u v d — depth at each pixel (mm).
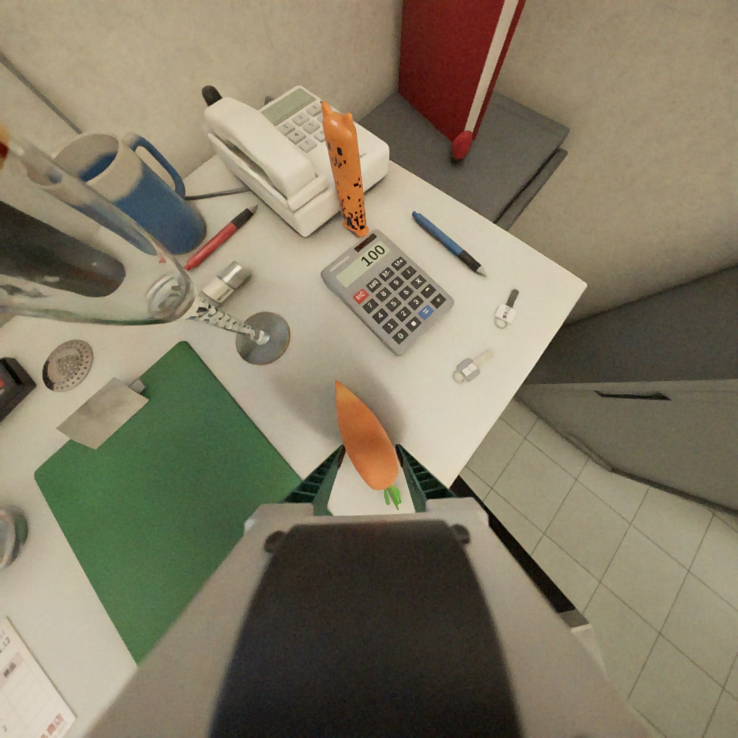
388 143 377
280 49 261
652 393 396
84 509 176
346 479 180
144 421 192
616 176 394
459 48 280
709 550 717
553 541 741
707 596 686
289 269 229
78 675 151
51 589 165
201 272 231
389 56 374
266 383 201
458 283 220
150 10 179
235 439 187
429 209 243
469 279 220
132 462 184
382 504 175
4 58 147
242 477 179
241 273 213
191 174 267
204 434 188
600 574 712
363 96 389
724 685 629
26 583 166
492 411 190
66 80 171
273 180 187
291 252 234
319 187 196
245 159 216
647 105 313
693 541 725
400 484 178
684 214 371
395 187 252
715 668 640
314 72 305
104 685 150
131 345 214
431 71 331
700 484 504
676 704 623
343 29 296
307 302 219
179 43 202
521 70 371
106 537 171
